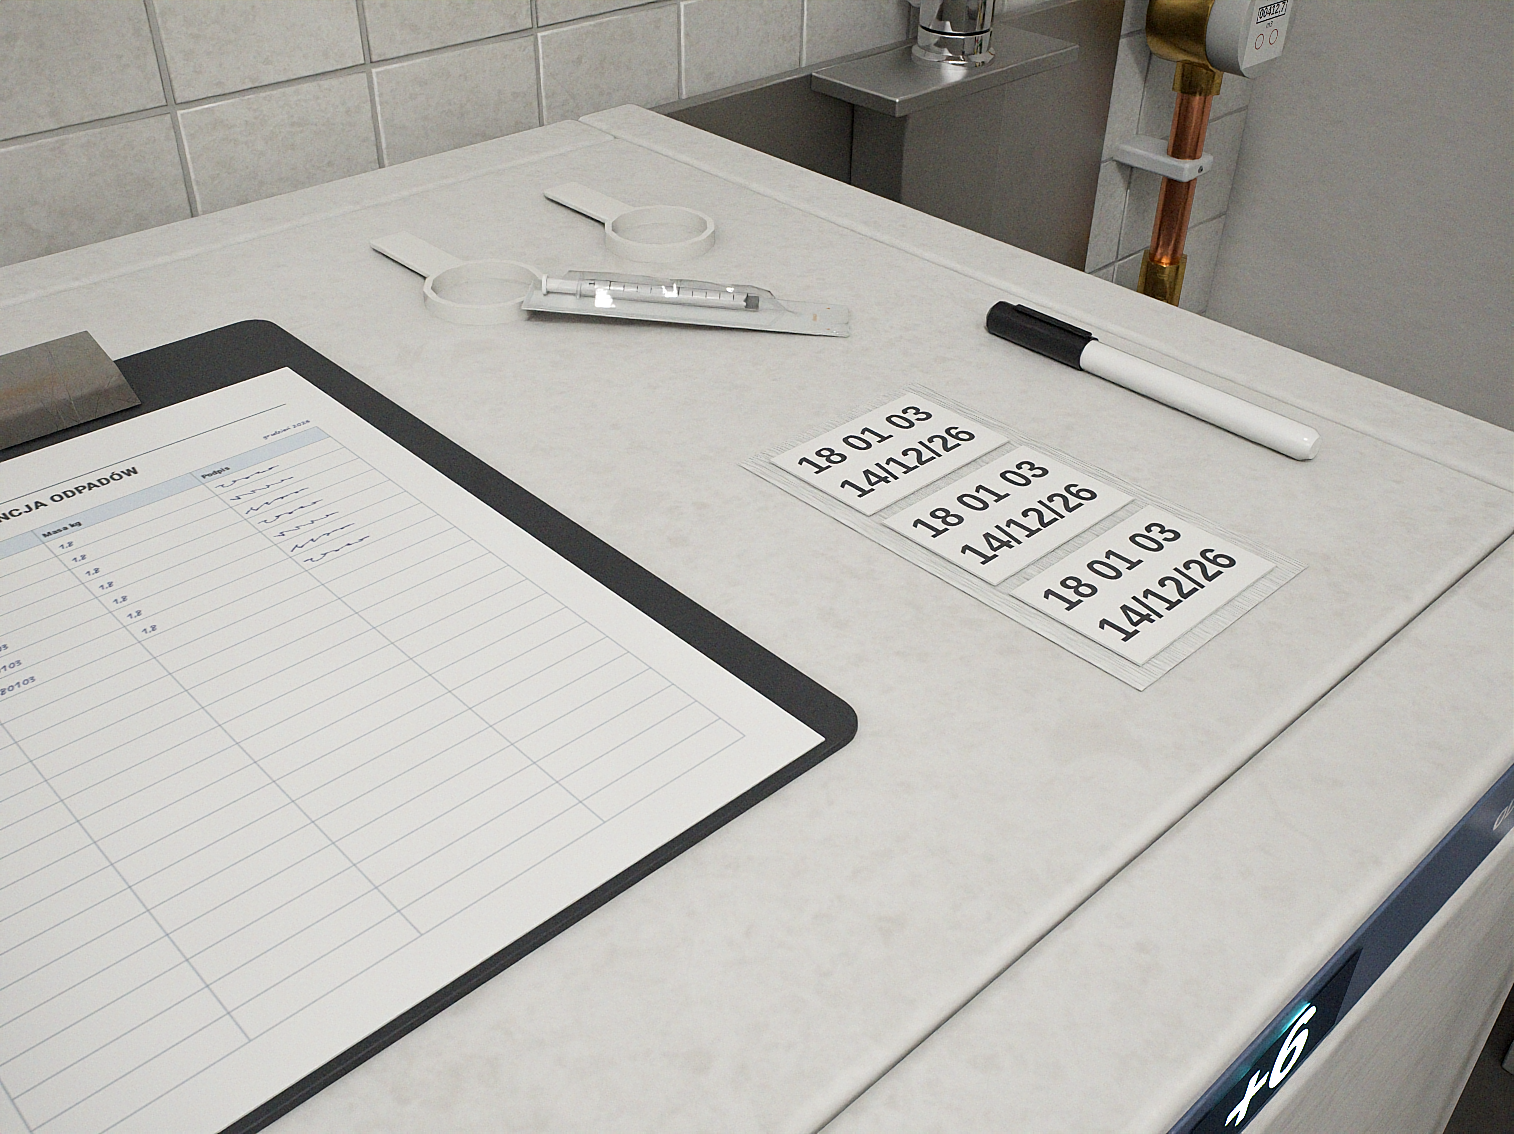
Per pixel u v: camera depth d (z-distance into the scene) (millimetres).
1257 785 357
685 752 358
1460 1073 594
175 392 506
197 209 685
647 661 387
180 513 442
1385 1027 416
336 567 420
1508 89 1164
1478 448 494
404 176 689
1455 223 1236
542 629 398
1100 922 320
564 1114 279
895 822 345
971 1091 285
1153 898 326
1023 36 978
